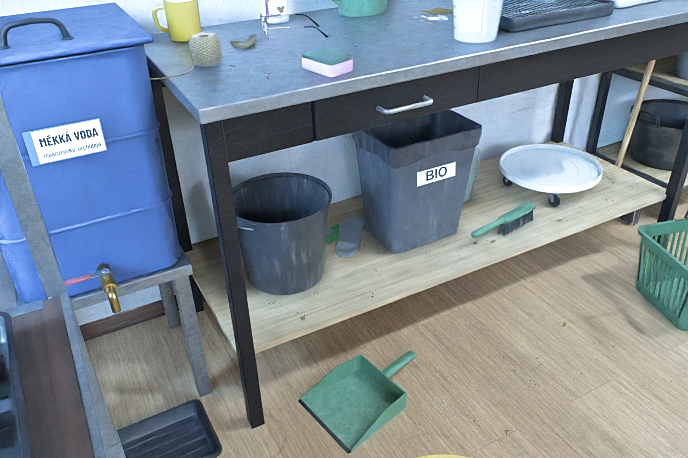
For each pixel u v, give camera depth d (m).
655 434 1.506
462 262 1.746
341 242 1.837
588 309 1.918
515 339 1.811
